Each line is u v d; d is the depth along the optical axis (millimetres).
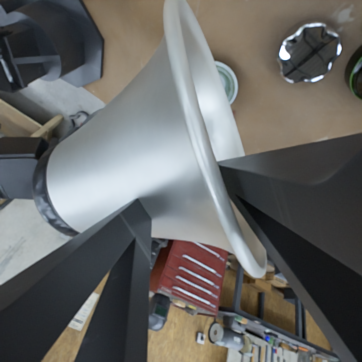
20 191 208
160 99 58
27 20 320
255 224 53
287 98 372
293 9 277
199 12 314
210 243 80
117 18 355
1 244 1595
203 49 115
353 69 282
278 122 412
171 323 2033
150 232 74
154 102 61
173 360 1890
